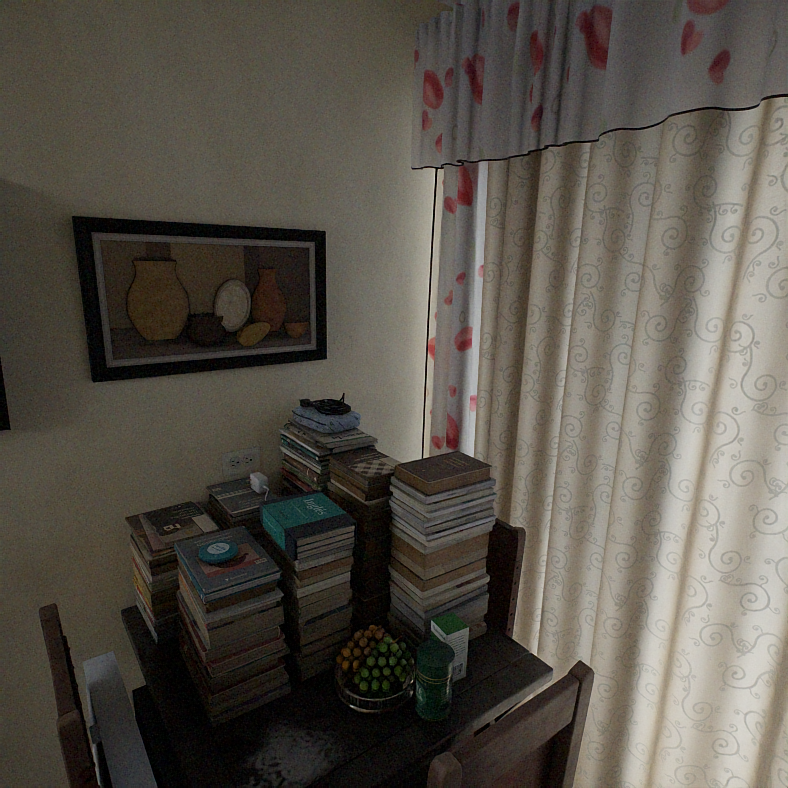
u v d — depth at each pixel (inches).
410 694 45.89
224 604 41.98
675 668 49.90
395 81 63.79
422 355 75.07
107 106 47.68
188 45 50.40
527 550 63.26
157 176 51.08
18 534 50.49
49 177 46.30
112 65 47.30
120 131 48.62
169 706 44.70
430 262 72.27
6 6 42.59
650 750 56.69
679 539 51.61
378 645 46.05
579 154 54.29
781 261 39.70
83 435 51.94
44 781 56.72
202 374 57.45
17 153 44.74
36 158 45.53
